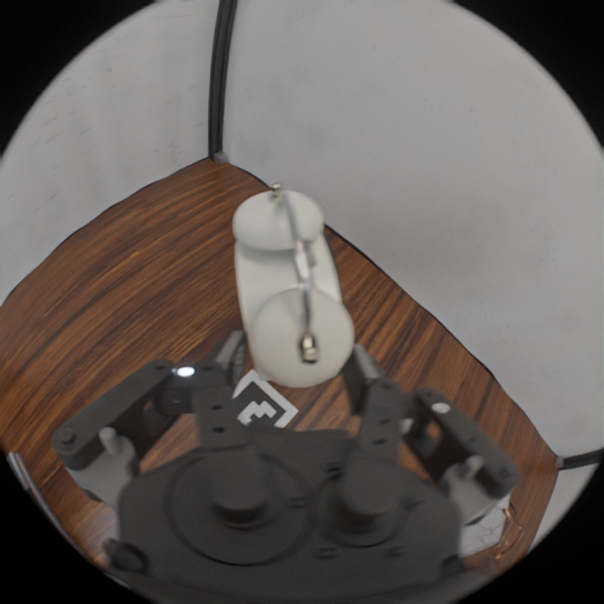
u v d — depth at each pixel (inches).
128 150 15.22
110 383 11.44
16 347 9.54
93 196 15.21
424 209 14.25
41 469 6.57
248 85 15.30
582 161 4.83
